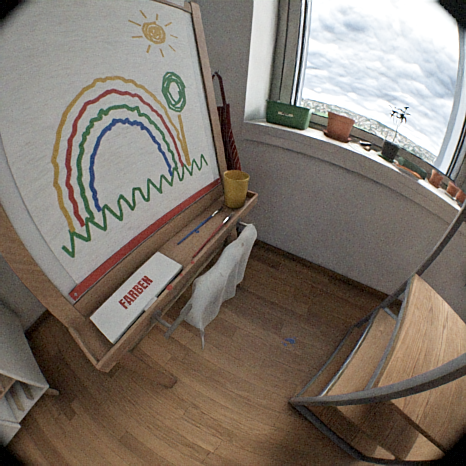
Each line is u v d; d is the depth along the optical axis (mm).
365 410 264
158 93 304
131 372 533
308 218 857
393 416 212
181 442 349
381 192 590
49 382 366
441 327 235
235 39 499
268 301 842
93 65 168
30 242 168
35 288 172
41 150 156
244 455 321
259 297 858
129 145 290
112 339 228
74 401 356
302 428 391
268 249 1096
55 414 266
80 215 240
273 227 1000
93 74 177
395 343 250
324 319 763
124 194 308
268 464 283
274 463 284
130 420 378
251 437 381
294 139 662
